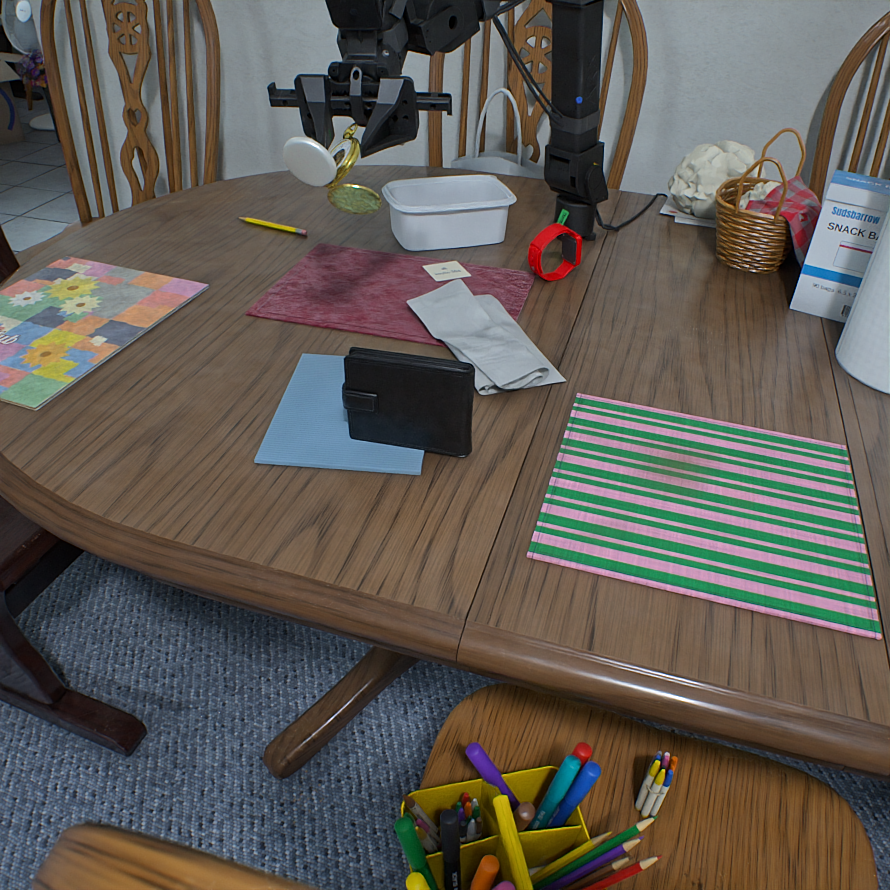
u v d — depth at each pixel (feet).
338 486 2.141
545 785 2.322
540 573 1.902
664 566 1.920
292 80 5.953
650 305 3.123
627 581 1.889
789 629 1.779
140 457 2.213
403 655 4.134
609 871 1.981
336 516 2.042
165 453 2.232
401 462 2.214
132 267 3.256
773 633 1.769
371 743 4.141
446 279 3.222
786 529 2.044
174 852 0.360
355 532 1.995
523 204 4.031
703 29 4.906
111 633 4.662
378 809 3.841
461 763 2.529
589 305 3.102
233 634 4.699
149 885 0.349
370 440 2.284
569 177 3.364
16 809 3.739
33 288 3.046
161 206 3.855
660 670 1.678
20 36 12.760
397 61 2.304
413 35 2.426
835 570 1.924
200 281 3.162
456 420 2.168
